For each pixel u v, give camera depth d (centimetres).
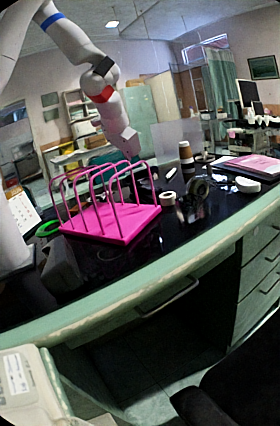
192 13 261.6
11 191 61.7
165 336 101.3
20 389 17.4
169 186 76.8
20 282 41.4
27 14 24.8
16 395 16.3
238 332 74.9
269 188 59.0
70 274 34.8
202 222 50.1
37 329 29.8
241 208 52.6
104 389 67.4
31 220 66.0
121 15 245.8
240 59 344.5
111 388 76.6
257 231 55.9
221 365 44.1
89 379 57.2
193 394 25.3
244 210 52.3
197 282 41.9
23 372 20.3
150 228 52.7
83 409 34.7
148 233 50.7
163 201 62.0
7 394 16.0
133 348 97.5
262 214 50.4
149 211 57.2
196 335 97.6
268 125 194.1
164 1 212.6
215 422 18.9
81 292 36.3
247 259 57.6
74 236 56.8
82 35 35.2
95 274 40.5
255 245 58.0
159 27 324.2
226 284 65.7
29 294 37.4
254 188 56.0
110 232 51.1
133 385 77.3
